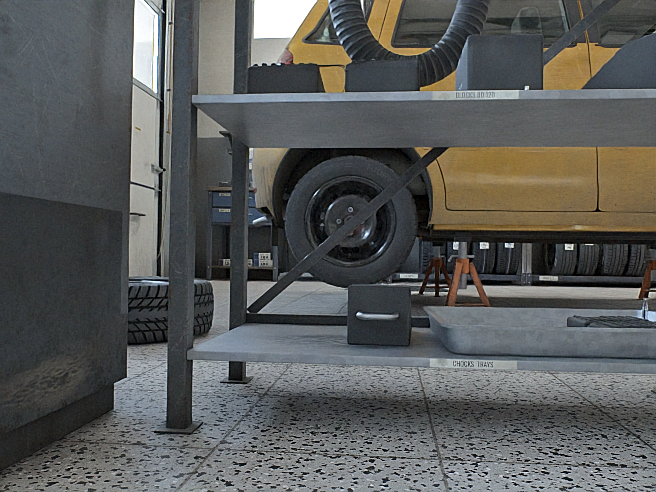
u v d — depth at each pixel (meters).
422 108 0.863
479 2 1.365
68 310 0.792
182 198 0.851
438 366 0.809
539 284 5.584
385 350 0.869
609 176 2.352
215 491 0.633
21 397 0.690
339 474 0.688
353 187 2.515
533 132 1.017
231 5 6.131
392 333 0.910
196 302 1.748
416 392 1.107
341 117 0.927
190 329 0.861
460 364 0.806
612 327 0.862
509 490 0.646
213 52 6.140
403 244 2.430
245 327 1.118
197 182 6.126
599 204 2.367
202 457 0.738
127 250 0.969
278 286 1.200
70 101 0.790
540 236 2.735
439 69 1.373
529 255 5.234
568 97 0.799
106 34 0.887
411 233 2.432
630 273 5.127
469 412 0.969
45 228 0.736
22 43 0.684
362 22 1.393
